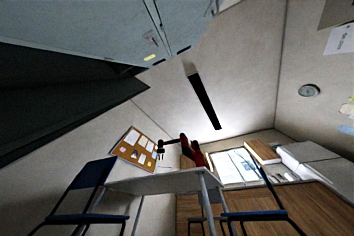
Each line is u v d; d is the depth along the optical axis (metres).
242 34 1.574
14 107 0.287
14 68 0.355
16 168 0.685
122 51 0.418
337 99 1.400
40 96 0.355
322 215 1.225
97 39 0.279
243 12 1.410
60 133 0.310
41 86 0.385
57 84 0.438
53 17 0.174
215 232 0.472
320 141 1.952
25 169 0.713
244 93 2.287
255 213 0.540
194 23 0.454
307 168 1.583
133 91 0.860
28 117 0.290
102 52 0.358
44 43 0.218
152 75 1.985
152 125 2.680
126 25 0.274
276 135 2.875
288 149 1.928
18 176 0.677
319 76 1.449
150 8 0.253
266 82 2.115
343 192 1.255
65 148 0.952
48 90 0.391
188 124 2.968
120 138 1.563
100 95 0.564
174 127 3.051
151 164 1.870
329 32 1.158
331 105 1.497
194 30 0.544
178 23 0.389
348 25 0.946
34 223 0.645
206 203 0.576
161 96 2.311
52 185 0.780
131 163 1.493
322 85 1.471
